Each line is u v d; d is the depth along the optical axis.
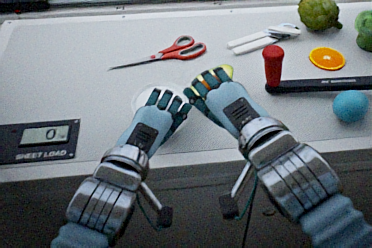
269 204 0.817
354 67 0.897
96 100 0.802
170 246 0.893
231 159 0.703
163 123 0.605
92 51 0.919
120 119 0.766
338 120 0.776
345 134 0.750
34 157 0.692
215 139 0.734
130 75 0.860
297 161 0.434
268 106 0.800
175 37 0.966
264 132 0.484
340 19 1.040
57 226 0.770
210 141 0.731
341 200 0.412
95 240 0.453
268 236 0.923
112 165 0.533
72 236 0.451
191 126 0.757
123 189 0.527
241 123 0.516
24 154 0.697
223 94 0.549
